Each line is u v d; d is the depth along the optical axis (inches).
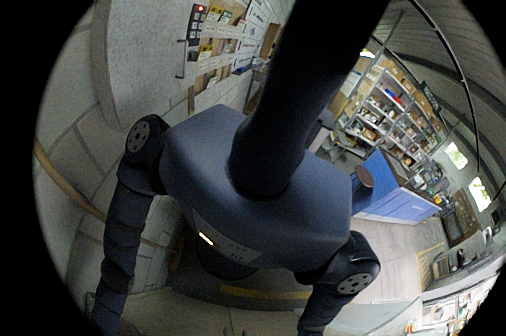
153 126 6.90
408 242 71.81
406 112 77.98
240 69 40.77
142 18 3.38
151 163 5.92
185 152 5.47
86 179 5.20
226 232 6.15
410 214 65.17
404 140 114.32
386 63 62.68
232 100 56.74
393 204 54.90
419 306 10.63
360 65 89.03
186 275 29.68
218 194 4.98
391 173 49.34
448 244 99.73
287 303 33.81
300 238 5.21
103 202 7.86
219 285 31.86
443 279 36.49
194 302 20.99
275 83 2.47
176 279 27.27
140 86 7.86
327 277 5.98
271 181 4.70
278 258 7.08
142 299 9.50
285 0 47.06
